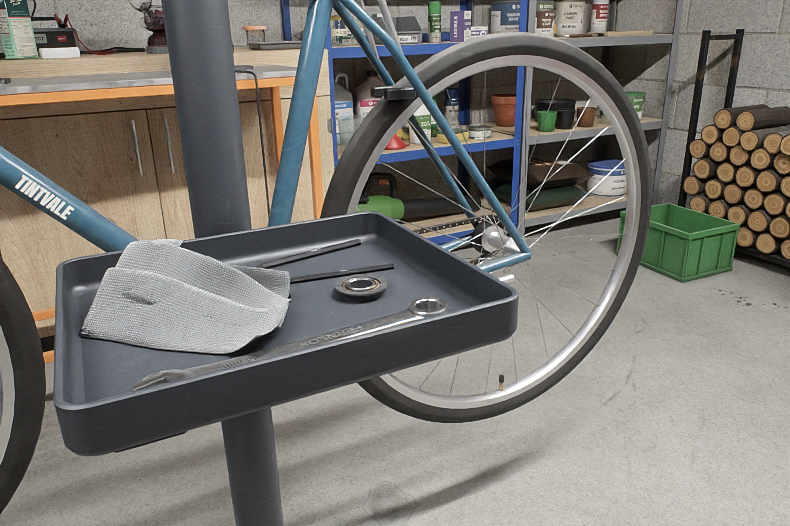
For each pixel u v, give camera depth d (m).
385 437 1.551
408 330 0.345
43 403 0.794
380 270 0.489
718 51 2.812
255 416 0.590
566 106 2.988
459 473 1.420
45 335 1.928
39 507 1.349
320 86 2.084
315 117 1.744
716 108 2.868
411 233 0.498
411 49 2.335
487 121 3.123
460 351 0.368
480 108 3.084
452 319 0.357
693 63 2.934
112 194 1.892
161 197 1.960
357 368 0.337
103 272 0.469
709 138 2.596
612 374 1.803
